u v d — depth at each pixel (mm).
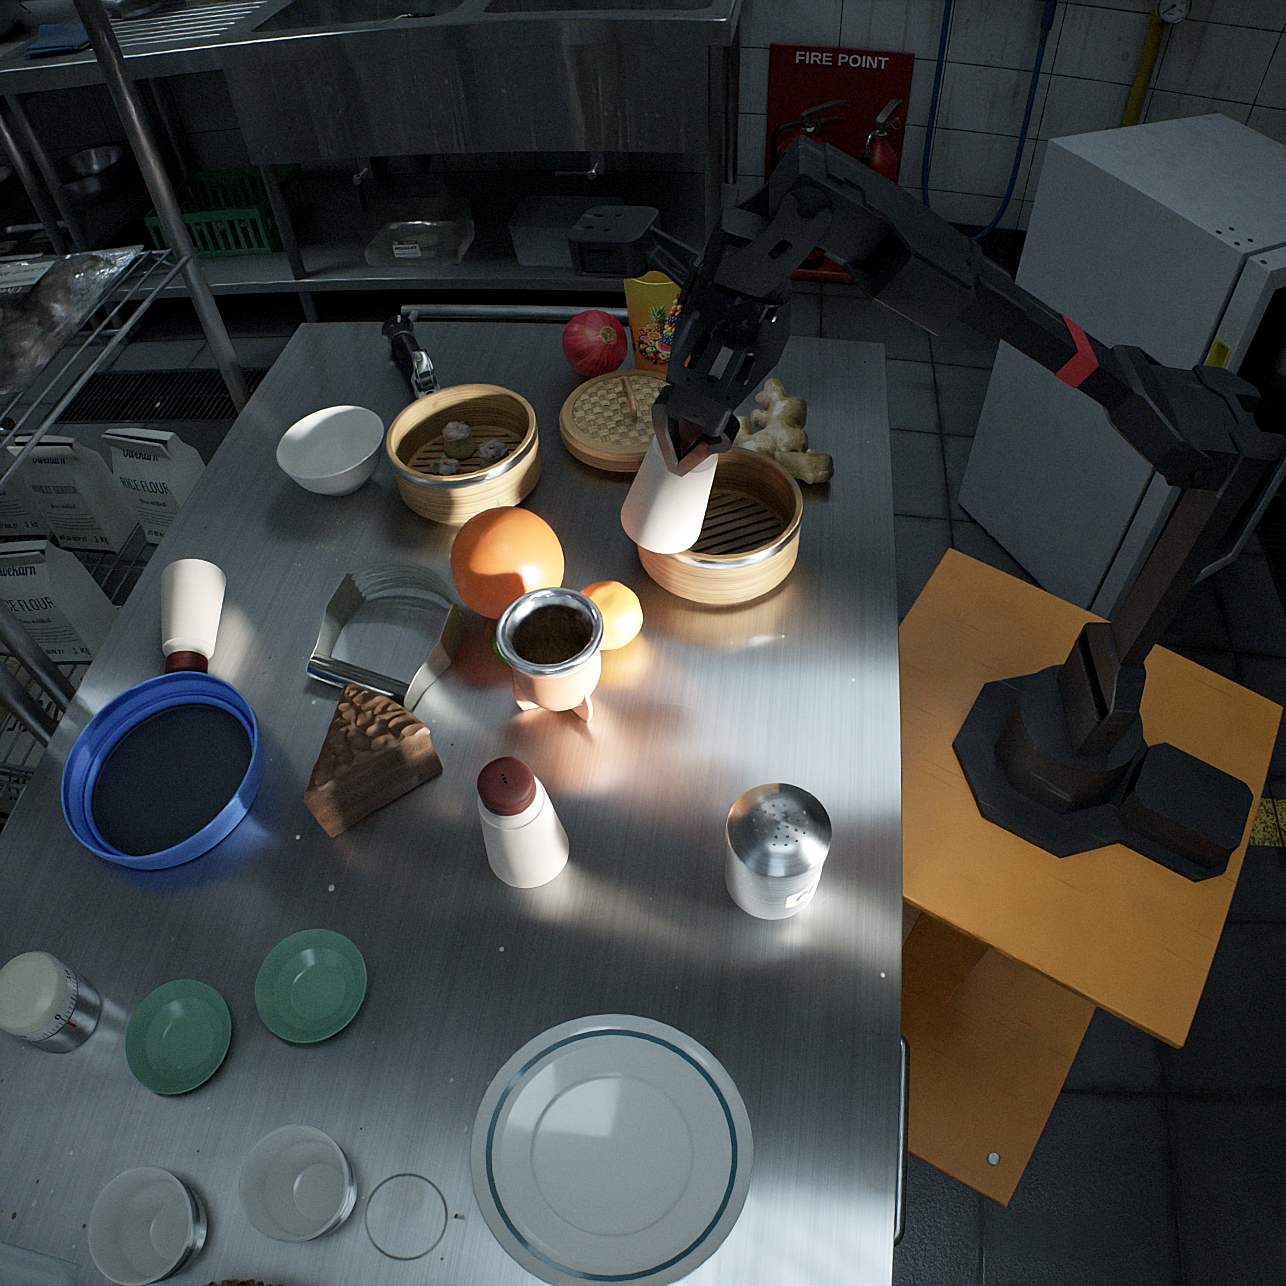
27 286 813
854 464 946
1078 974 783
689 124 1909
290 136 1999
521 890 678
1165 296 1299
